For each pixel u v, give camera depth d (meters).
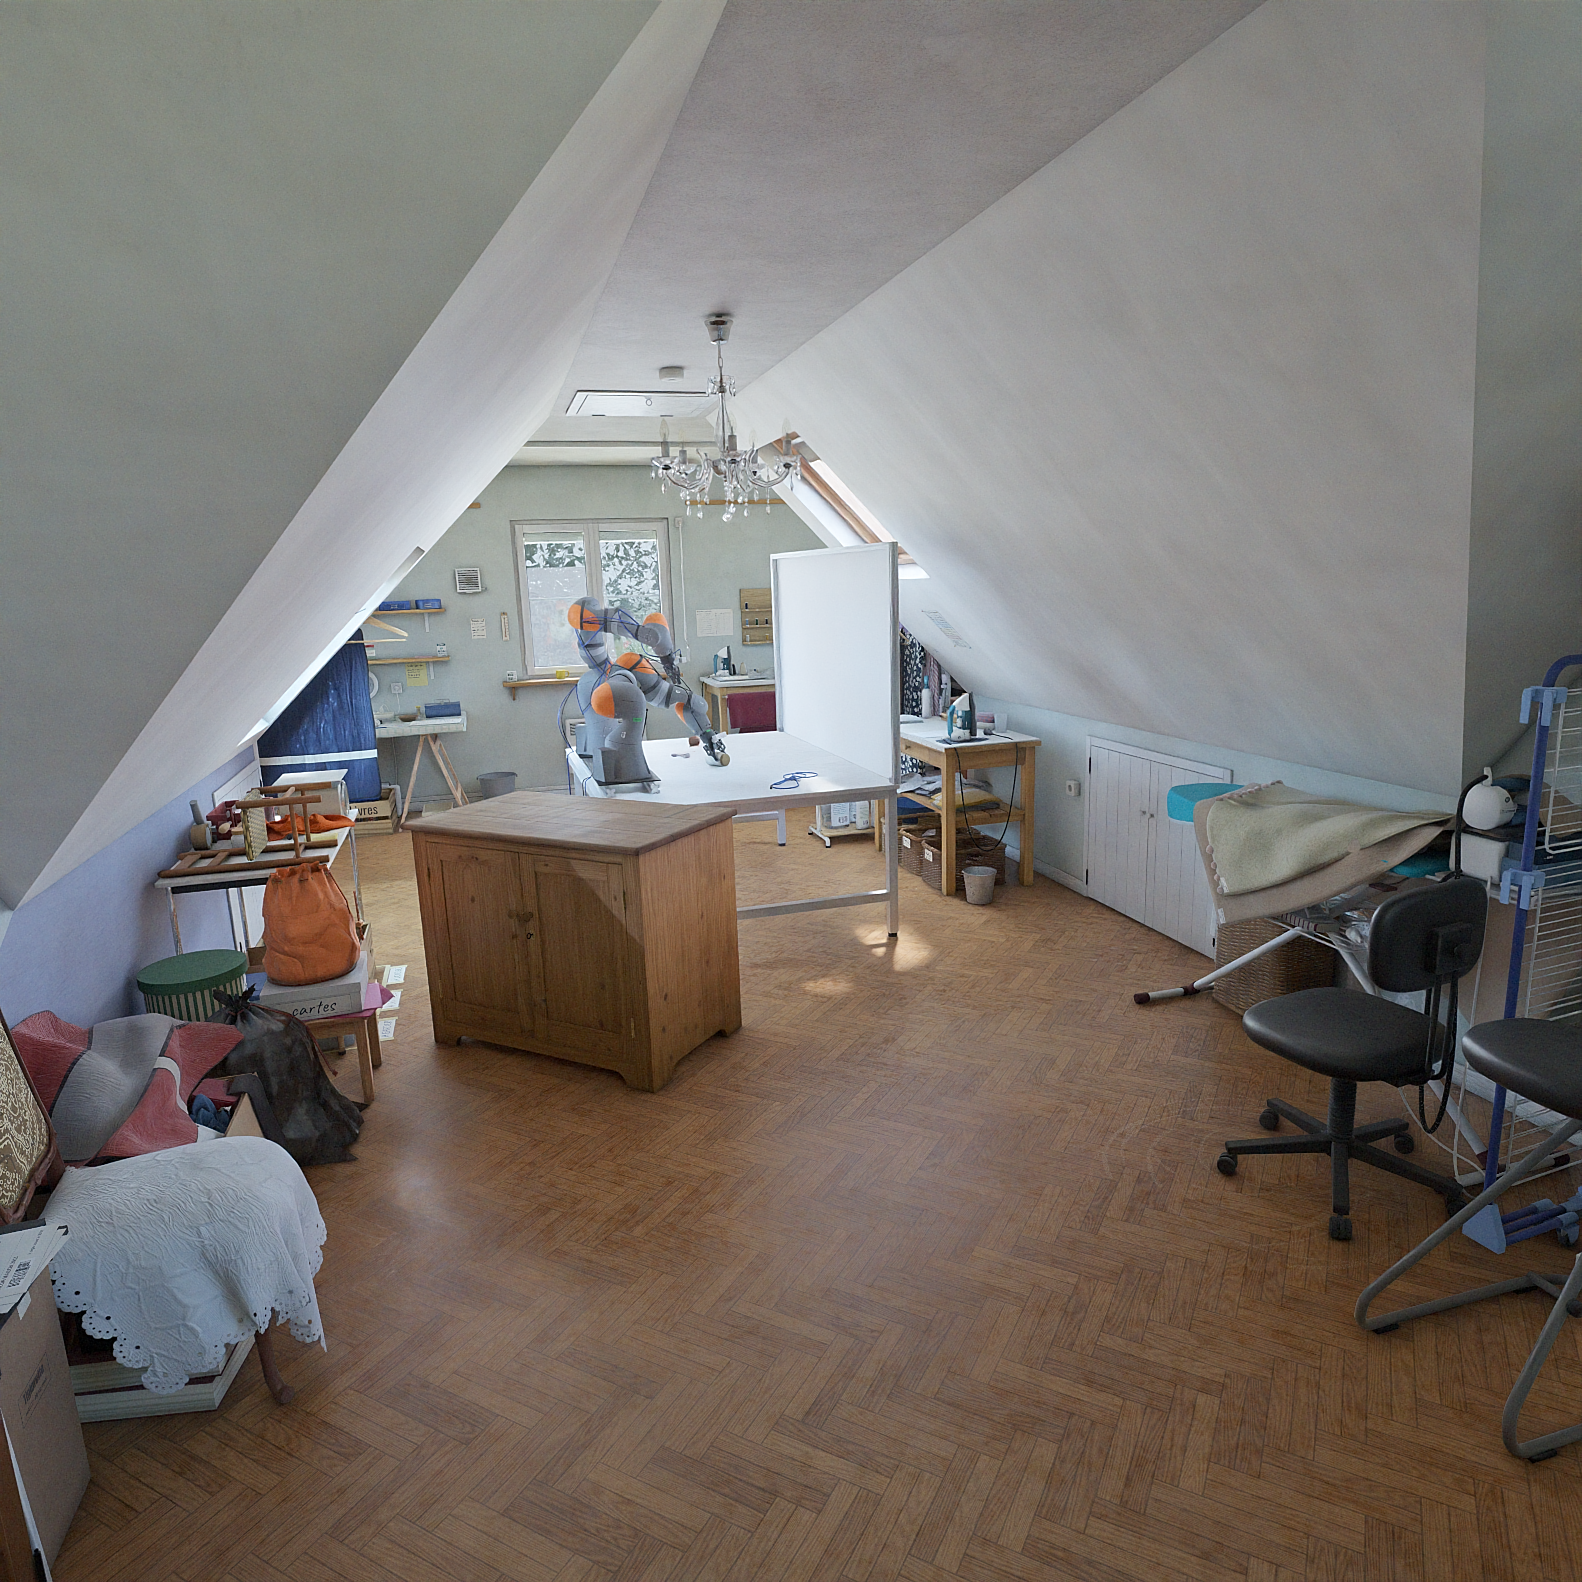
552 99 1.376
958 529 4.452
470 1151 3.171
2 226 1.355
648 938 3.401
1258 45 1.746
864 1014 4.064
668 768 5.362
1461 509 2.271
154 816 3.725
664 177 2.325
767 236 2.751
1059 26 1.733
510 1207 2.879
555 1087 3.557
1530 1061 2.042
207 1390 2.186
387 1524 1.915
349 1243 2.743
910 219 2.655
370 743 5.693
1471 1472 1.948
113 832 3.121
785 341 3.985
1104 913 5.152
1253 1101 3.312
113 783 2.387
